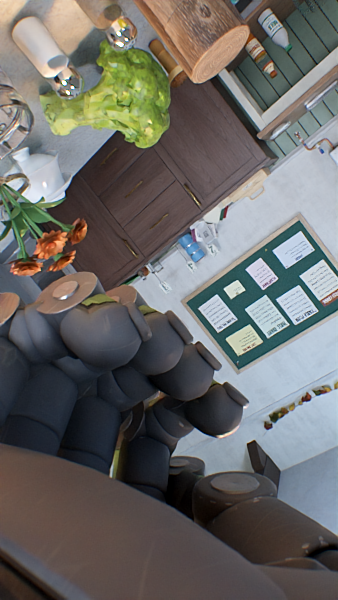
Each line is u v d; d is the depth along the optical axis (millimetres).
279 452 3407
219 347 3260
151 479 110
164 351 85
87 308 75
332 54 2031
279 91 2633
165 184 2533
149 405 124
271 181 2810
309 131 2649
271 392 3270
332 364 3059
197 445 3613
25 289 3745
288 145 2709
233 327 3187
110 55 502
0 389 71
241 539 81
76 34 491
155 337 85
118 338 72
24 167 608
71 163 815
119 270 2807
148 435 119
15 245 3492
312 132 2646
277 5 2194
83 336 72
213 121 2354
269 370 3220
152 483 109
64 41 487
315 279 2899
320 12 2449
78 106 533
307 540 75
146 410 120
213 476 112
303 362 3120
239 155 2367
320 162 2688
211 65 441
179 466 128
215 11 396
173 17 404
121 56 503
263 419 3361
